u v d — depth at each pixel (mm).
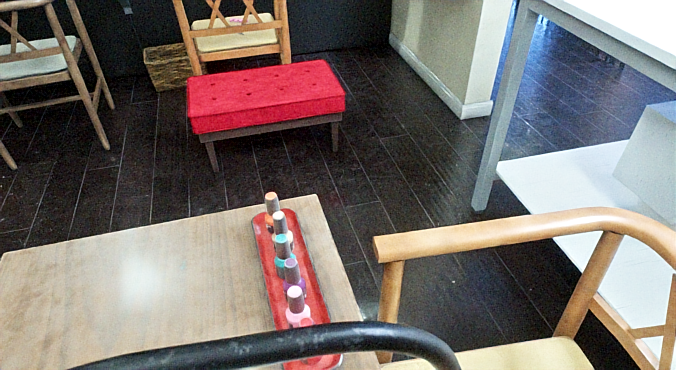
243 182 1987
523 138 2209
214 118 1831
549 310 1450
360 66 2872
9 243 1727
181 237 712
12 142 2272
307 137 2253
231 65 2923
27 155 2181
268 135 2275
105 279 650
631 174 1535
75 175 2050
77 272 661
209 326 587
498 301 1481
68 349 565
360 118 2383
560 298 1485
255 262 670
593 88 2586
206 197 1913
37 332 585
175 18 2673
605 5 1055
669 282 1250
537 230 717
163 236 715
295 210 756
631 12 1016
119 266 669
